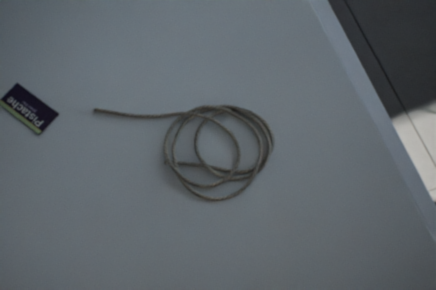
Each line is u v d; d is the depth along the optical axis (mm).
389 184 1848
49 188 1841
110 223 1815
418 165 2731
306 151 1873
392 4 2934
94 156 1867
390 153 1876
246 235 1807
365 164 1863
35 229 1809
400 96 2814
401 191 1842
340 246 1799
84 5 1997
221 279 1774
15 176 1850
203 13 1991
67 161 1863
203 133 1887
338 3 2935
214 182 1847
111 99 1914
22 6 1996
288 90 1924
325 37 1971
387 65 2853
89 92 1920
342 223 1817
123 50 1957
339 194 1839
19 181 1846
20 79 1930
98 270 1779
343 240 1804
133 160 1864
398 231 1811
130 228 1811
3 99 1910
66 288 1766
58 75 1934
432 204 1836
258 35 1972
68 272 1778
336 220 1819
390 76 2839
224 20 1985
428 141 2760
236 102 1913
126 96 1917
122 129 1889
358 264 1786
